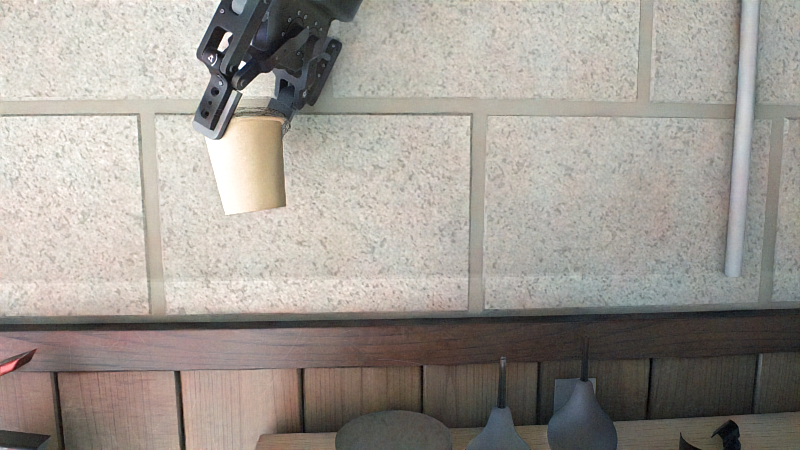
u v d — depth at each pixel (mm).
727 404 538
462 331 497
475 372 514
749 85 485
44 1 453
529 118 496
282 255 496
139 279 490
